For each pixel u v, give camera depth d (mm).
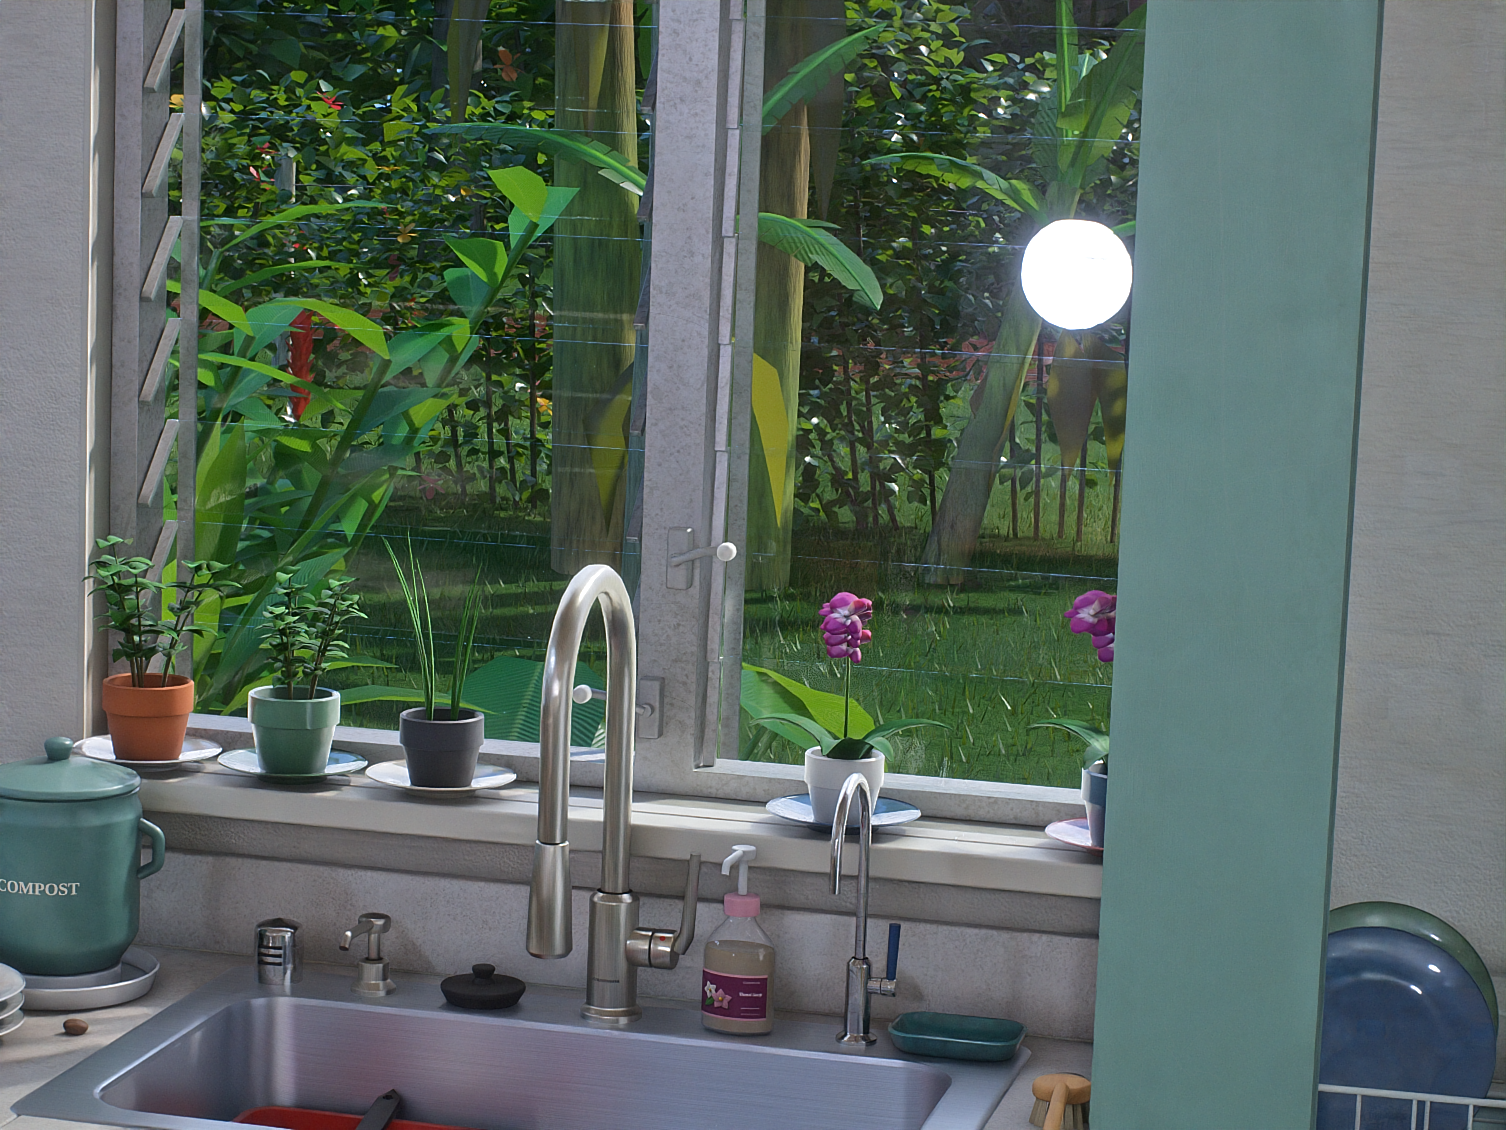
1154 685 1626
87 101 3588
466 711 3587
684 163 3507
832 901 3511
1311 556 1601
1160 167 1595
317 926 3624
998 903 3471
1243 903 1629
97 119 3605
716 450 3563
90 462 3648
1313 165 1579
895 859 3398
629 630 3391
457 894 3583
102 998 3426
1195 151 1590
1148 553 1619
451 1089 3463
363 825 3523
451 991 3469
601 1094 3427
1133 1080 1652
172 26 3671
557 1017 3451
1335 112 1574
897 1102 3358
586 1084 3429
